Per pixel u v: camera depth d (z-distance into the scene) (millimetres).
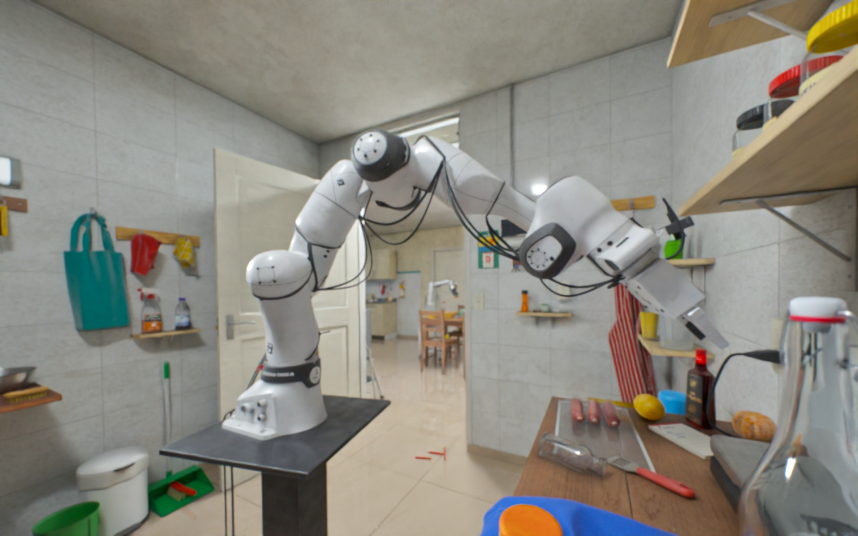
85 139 1601
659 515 438
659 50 1722
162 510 1709
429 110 2384
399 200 711
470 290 2258
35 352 1457
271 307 626
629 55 1787
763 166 401
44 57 1483
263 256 594
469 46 1754
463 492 1837
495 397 2192
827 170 418
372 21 1582
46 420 1485
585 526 406
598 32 1667
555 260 526
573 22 1602
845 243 510
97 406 1637
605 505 459
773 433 609
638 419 751
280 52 1783
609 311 1858
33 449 1450
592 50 1794
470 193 610
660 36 1698
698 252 1263
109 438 1677
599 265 506
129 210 1752
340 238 704
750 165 397
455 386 3796
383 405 800
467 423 2288
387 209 5387
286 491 664
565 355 1974
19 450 1415
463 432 2594
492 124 2167
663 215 1728
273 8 1503
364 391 2870
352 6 1497
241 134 2307
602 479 520
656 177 1739
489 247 545
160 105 1878
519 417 2117
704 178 1190
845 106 266
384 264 7430
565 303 1969
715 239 1081
